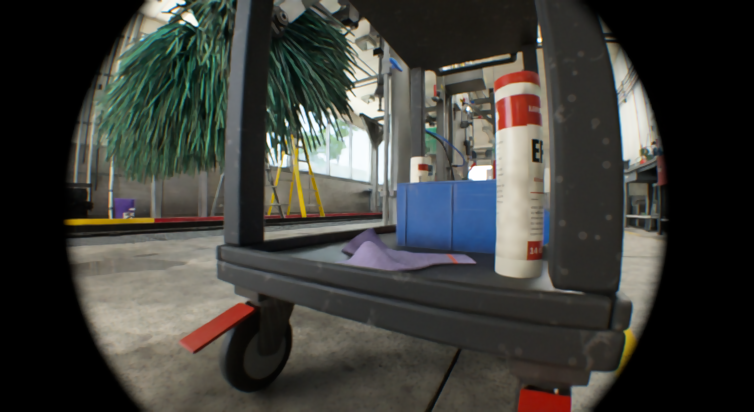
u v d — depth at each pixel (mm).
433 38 784
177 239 2060
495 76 6302
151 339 479
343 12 3288
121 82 1779
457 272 313
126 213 3425
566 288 162
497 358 457
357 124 9639
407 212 521
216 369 409
